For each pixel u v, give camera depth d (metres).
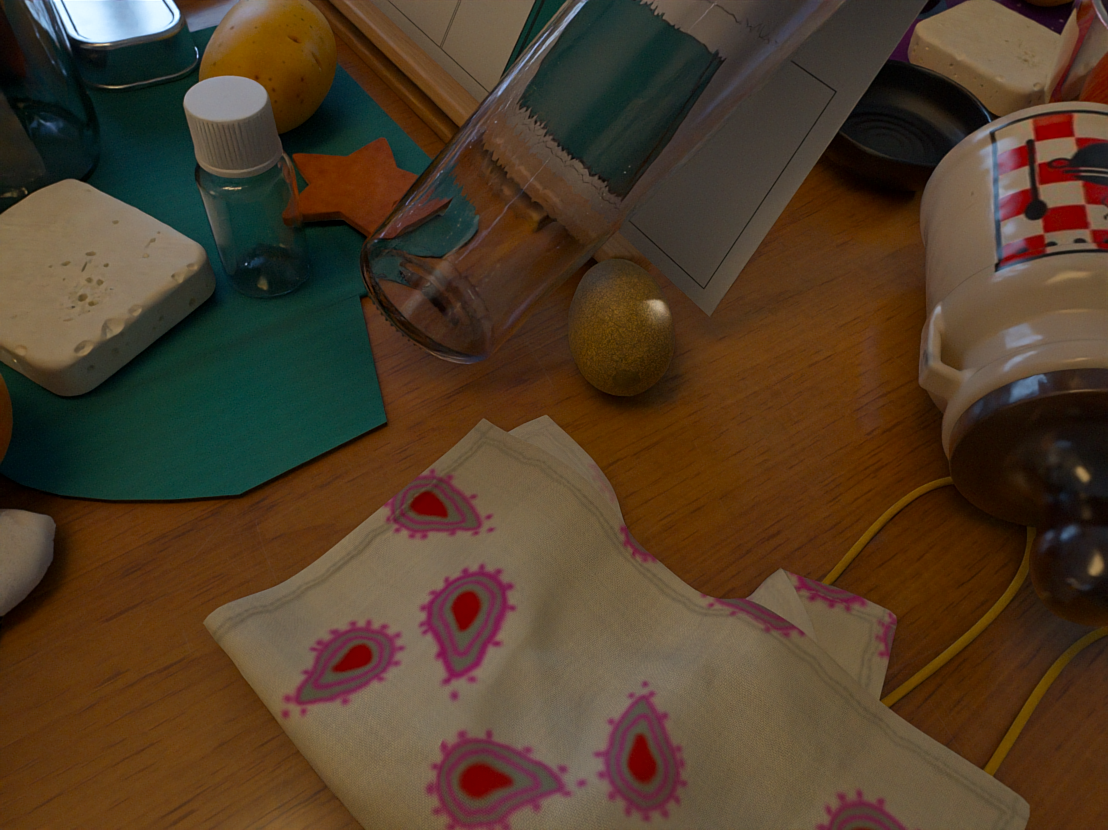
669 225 0.351
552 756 0.232
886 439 0.337
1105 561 0.240
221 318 0.339
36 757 0.239
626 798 0.223
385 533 0.289
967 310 0.292
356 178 0.385
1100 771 0.265
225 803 0.237
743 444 0.329
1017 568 0.307
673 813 0.227
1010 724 0.271
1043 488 0.269
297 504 0.295
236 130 0.287
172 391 0.315
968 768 0.258
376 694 0.243
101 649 0.259
